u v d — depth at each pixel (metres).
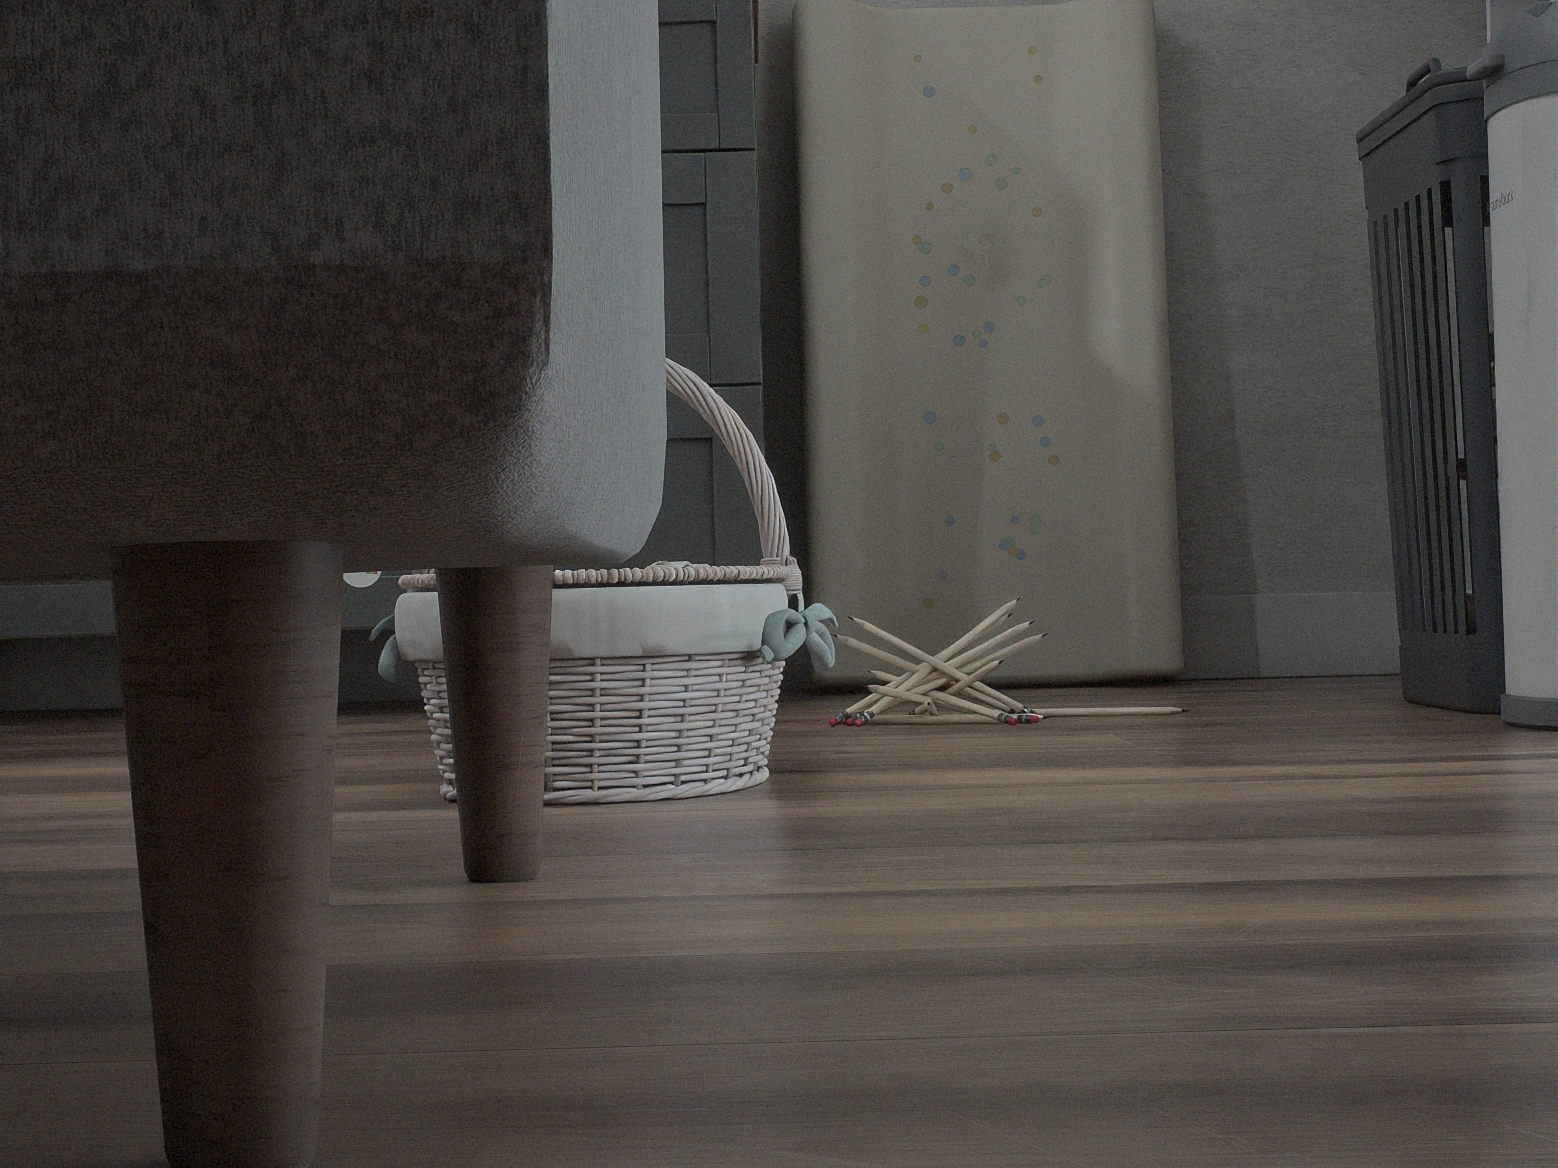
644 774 1.683
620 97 0.840
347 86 0.543
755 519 3.007
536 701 1.228
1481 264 2.430
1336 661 3.482
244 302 0.546
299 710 0.605
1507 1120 0.636
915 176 3.424
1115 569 3.329
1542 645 2.194
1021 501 3.372
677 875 1.236
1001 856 1.284
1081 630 3.349
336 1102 0.697
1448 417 2.480
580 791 1.670
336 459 0.553
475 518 0.594
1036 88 3.439
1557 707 2.173
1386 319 2.693
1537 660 2.201
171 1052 0.606
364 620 3.004
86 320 0.546
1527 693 2.220
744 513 3.007
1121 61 3.396
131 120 0.543
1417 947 0.934
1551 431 2.177
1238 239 3.494
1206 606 3.481
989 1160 0.606
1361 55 3.495
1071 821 1.463
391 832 1.506
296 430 0.551
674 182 3.007
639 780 1.677
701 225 3.015
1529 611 2.212
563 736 1.669
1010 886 1.155
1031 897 1.112
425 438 0.552
